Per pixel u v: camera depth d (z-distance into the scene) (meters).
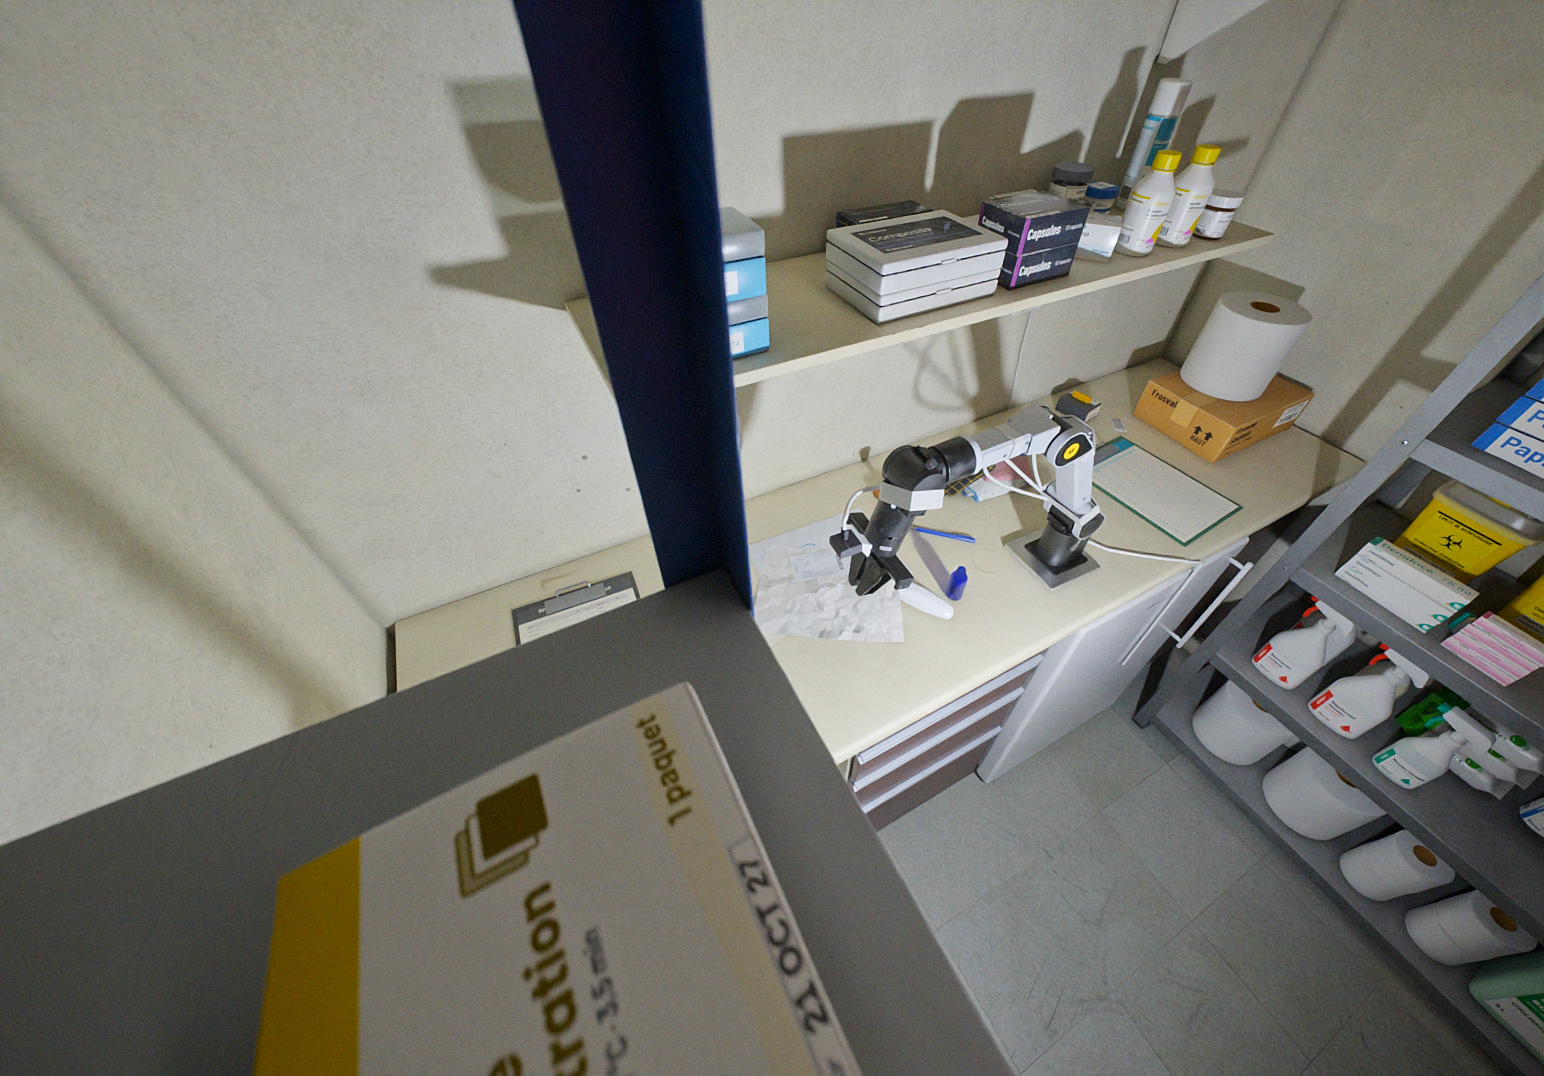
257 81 0.568
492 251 0.754
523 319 0.825
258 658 0.662
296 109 0.592
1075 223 0.850
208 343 0.676
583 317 0.796
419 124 0.644
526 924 0.148
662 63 0.161
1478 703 1.070
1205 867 1.559
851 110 0.861
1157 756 1.777
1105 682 1.545
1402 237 1.237
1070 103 1.040
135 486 0.572
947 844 1.594
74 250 0.580
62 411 0.519
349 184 0.647
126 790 0.448
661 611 0.297
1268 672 1.458
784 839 0.220
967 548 1.189
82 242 0.580
